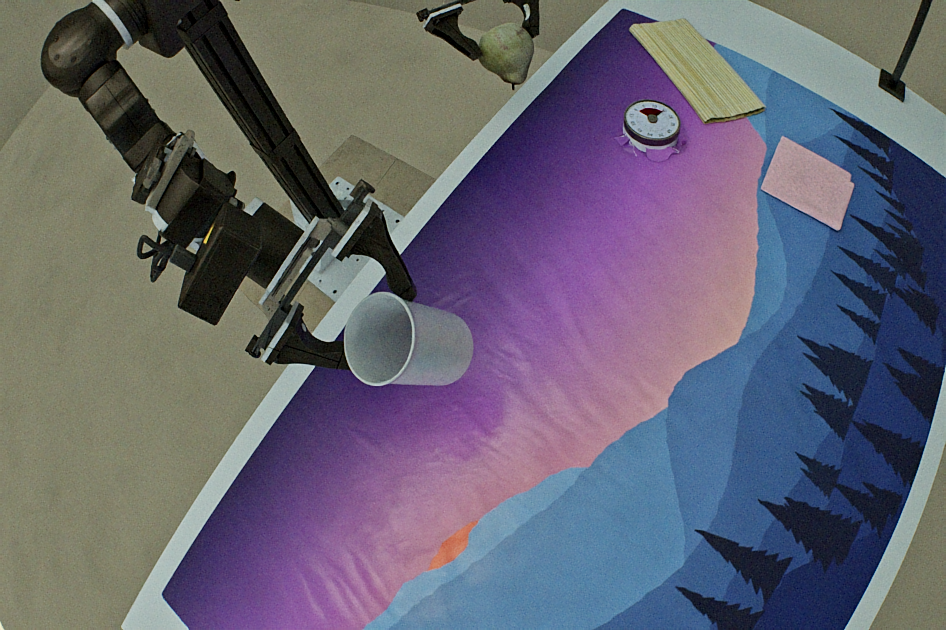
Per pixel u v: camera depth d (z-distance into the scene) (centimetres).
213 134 203.1
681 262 62.5
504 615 50.0
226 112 207.7
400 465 57.9
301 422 61.4
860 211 61.5
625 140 69.8
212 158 196.6
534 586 50.9
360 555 54.4
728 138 68.8
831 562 45.8
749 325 58.2
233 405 151.5
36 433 159.8
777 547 48.0
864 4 90.6
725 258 61.9
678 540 50.5
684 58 75.3
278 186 182.6
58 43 37.9
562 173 69.8
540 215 67.7
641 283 62.2
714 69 73.5
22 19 226.6
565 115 73.8
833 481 49.4
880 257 58.5
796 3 107.1
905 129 66.1
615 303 61.7
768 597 45.9
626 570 50.1
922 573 60.4
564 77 77.1
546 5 169.4
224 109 209.0
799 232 61.7
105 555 136.3
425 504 55.9
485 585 51.6
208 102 214.4
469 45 61.3
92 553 136.9
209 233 32.2
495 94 184.4
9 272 203.6
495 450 57.2
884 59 99.6
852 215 61.5
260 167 188.5
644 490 53.2
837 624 42.5
